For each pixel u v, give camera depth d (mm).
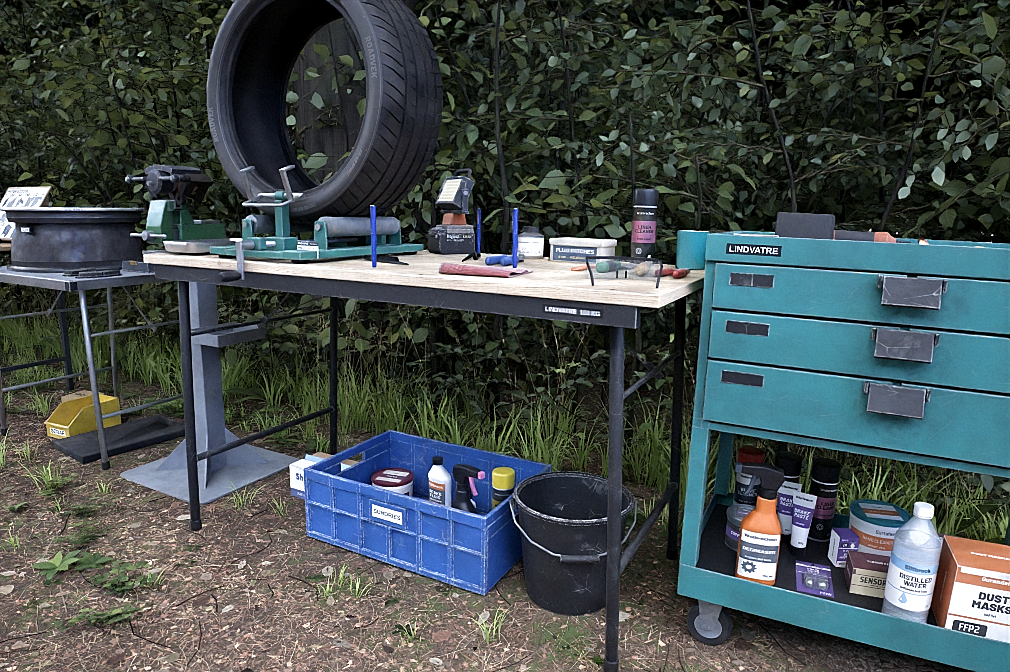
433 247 1946
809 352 1185
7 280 2278
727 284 1234
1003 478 1948
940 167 1774
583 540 1469
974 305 1050
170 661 1324
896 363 1120
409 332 2455
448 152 2652
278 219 1617
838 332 1156
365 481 2065
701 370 1298
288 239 1608
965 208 2368
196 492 1864
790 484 1546
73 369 3613
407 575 1691
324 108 2943
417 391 2867
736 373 1252
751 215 3061
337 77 2681
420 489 2137
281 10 1751
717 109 2412
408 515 1677
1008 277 1021
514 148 2885
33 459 2348
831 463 1550
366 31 1443
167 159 3752
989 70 1757
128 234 2549
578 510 1730
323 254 1552
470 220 3225
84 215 2362
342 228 1608
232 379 3201
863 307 1130
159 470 2281
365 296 1388
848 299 1140
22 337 3969
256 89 1869
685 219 2330
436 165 2446
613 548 1285
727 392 1267
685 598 1612
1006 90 1828
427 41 1604
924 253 1072
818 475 1549
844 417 1174
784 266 1196
